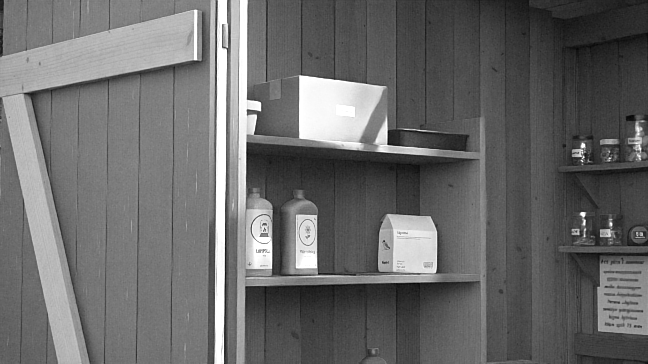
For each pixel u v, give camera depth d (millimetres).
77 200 2435
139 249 2257
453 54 3376
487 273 3424
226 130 2140
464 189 3111
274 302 2920
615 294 3566
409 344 3211
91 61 2377
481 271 3051
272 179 2933
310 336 2990
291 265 2772
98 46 2360
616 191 3584
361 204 3121
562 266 3645
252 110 2688
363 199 3127
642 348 3427
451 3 3377
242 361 2125
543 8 3845
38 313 2528
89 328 2376
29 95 2591
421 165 3256
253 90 2908
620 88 3586
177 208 2172
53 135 2515
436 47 3330
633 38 3552
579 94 3719
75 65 2422
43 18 2568
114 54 2315
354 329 3086
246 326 2862
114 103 2344
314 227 2818
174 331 2162
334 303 3047
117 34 2310
